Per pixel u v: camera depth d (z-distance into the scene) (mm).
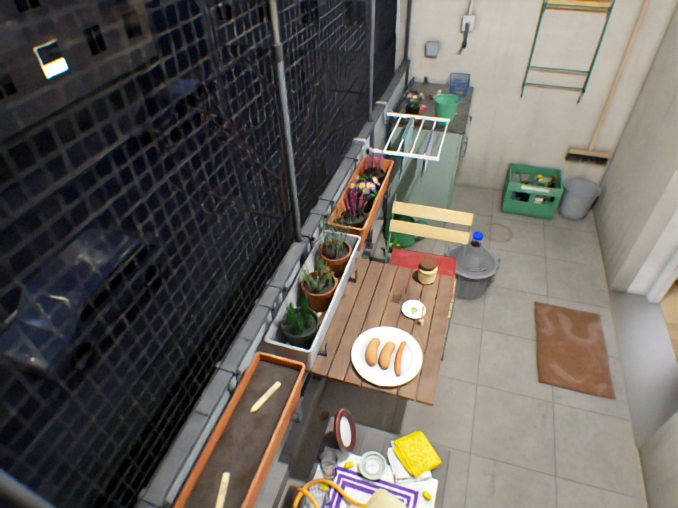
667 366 2357
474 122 3377
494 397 2270
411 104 2719
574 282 2872
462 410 2223
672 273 2525
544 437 2098
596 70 2868
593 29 2718
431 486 1429
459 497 1910
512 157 3468
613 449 2036
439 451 1520
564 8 2694
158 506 972
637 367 2362
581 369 2365
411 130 2576
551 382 2311
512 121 3278
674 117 2303
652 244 2503
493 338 2556
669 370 2337
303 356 1381
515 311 2704
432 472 1467
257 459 1117
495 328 2610
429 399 1491
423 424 2175
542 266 2997
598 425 2129
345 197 2003
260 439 1158
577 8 2622
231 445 1147
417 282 1914
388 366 1570
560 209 3421
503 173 3584
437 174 2916
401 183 3053
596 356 2421
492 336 2567
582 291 2809
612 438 2076
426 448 1504
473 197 3646
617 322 2602
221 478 1083
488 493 1917
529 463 2008
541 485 1931
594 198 3212
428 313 1779
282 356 1433
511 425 2151
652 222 2415
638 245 2537
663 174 2322
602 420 2148
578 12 2684
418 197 3086
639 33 2650
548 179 3493
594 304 2722
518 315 2679
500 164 3540
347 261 1695
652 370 2343
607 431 2104
